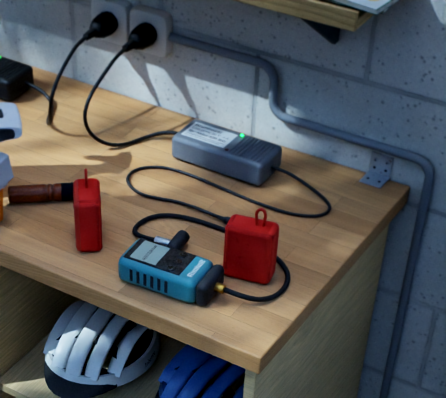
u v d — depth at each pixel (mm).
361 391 2221
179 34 1957
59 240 1765
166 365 2087
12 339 2057
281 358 1696
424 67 1724
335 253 1726
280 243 1748
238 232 1619
